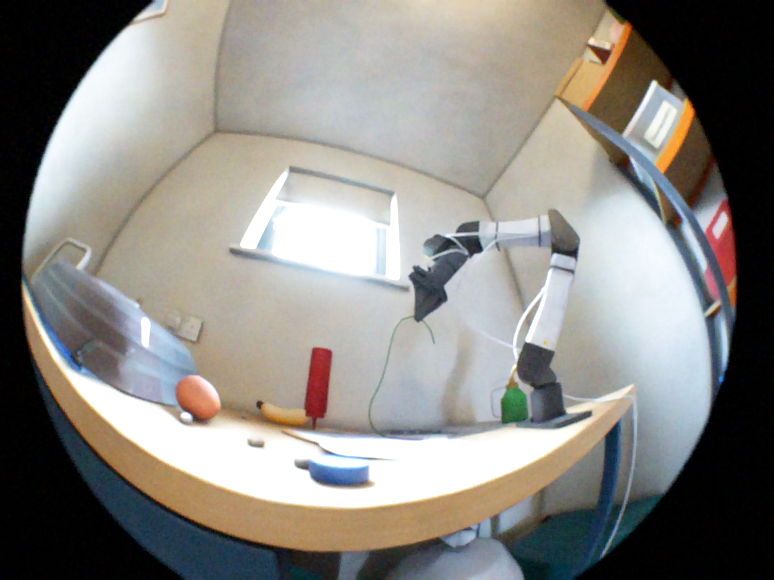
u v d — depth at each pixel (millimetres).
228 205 909
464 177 1655
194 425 149
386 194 1355
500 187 1584
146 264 604
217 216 856
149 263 613
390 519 71
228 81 902
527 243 454
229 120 1178
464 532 228
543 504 497
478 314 1042
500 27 582
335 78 1038
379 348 797
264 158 1185
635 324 482
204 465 69
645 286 455
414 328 888
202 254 740
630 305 526
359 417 640
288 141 1373
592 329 715
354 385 696
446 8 555
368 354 771
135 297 523
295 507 64
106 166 340
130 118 351
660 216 340
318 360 512
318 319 781
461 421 722
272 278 803
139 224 660
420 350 843
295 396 614
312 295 823
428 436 402
